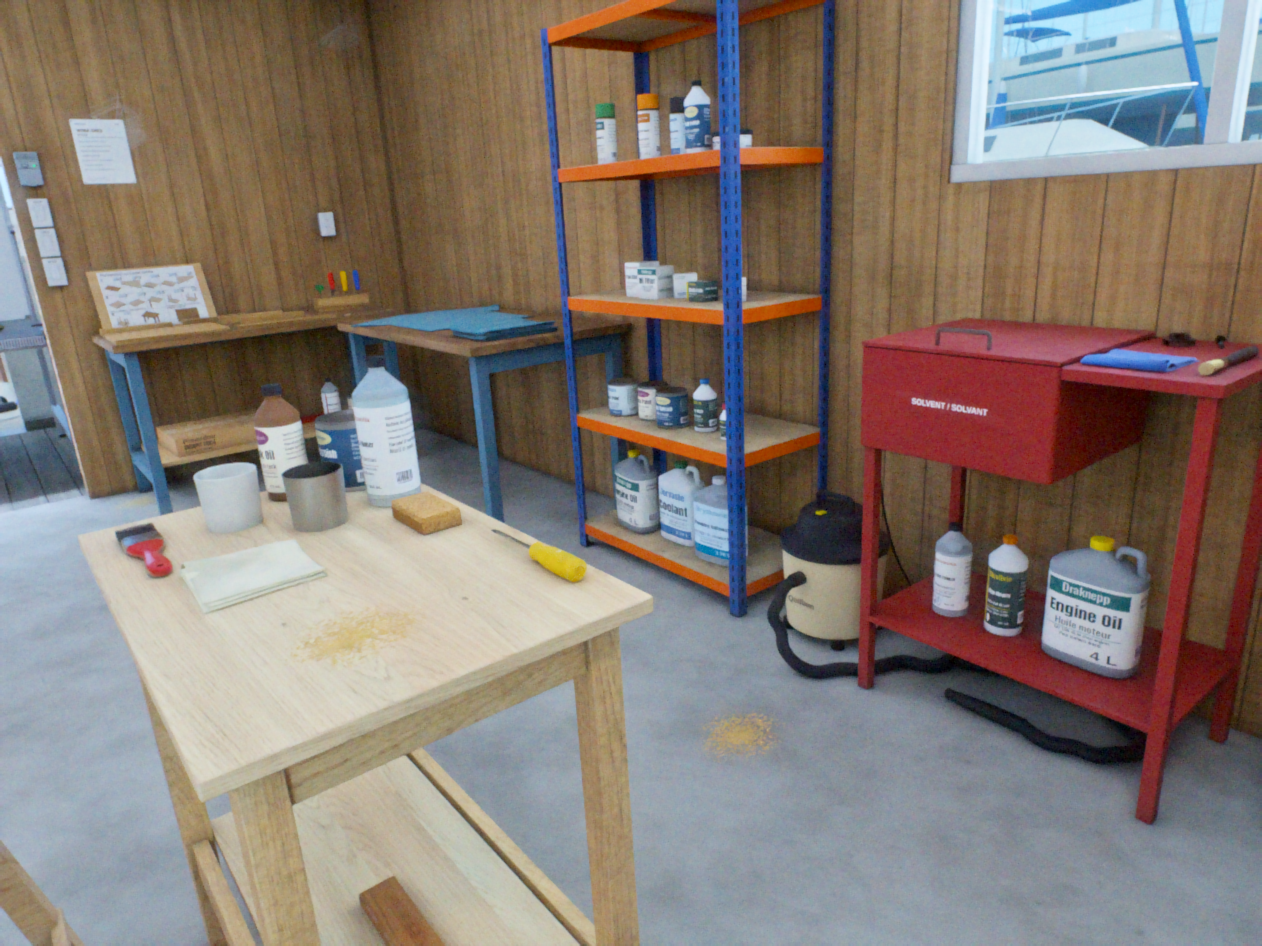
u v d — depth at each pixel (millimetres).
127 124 3971
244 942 1240
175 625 988
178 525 1326
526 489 3957
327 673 863
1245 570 1797
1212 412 1435
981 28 2087
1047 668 1861
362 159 4673
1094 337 1827
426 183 4472
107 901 1648
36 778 2038
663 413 2803
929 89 2186
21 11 3653
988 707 2042
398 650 901
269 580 1078
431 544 1188
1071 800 1767
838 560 2305
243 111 4261
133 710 2306
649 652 2450
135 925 1587
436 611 985
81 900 1655
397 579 1079
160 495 3807
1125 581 1740
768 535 2988
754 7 2526
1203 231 1786
